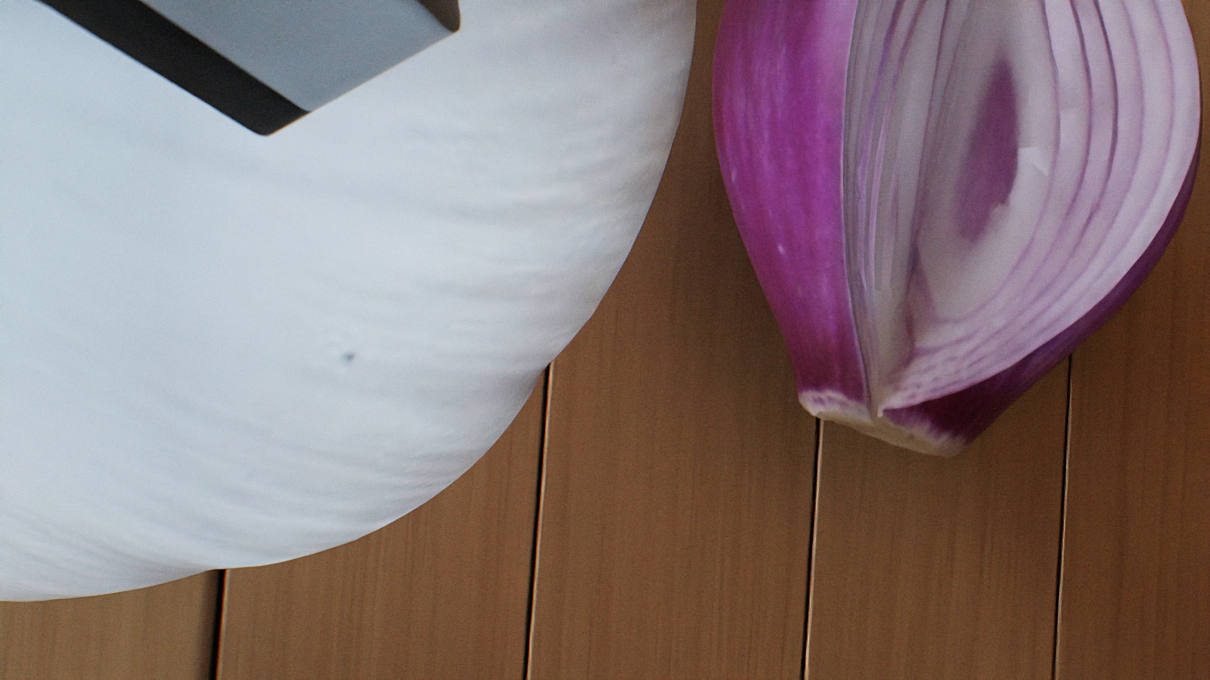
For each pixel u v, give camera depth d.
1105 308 0.308
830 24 0.287
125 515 0.085
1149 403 0.369
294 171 0.081
